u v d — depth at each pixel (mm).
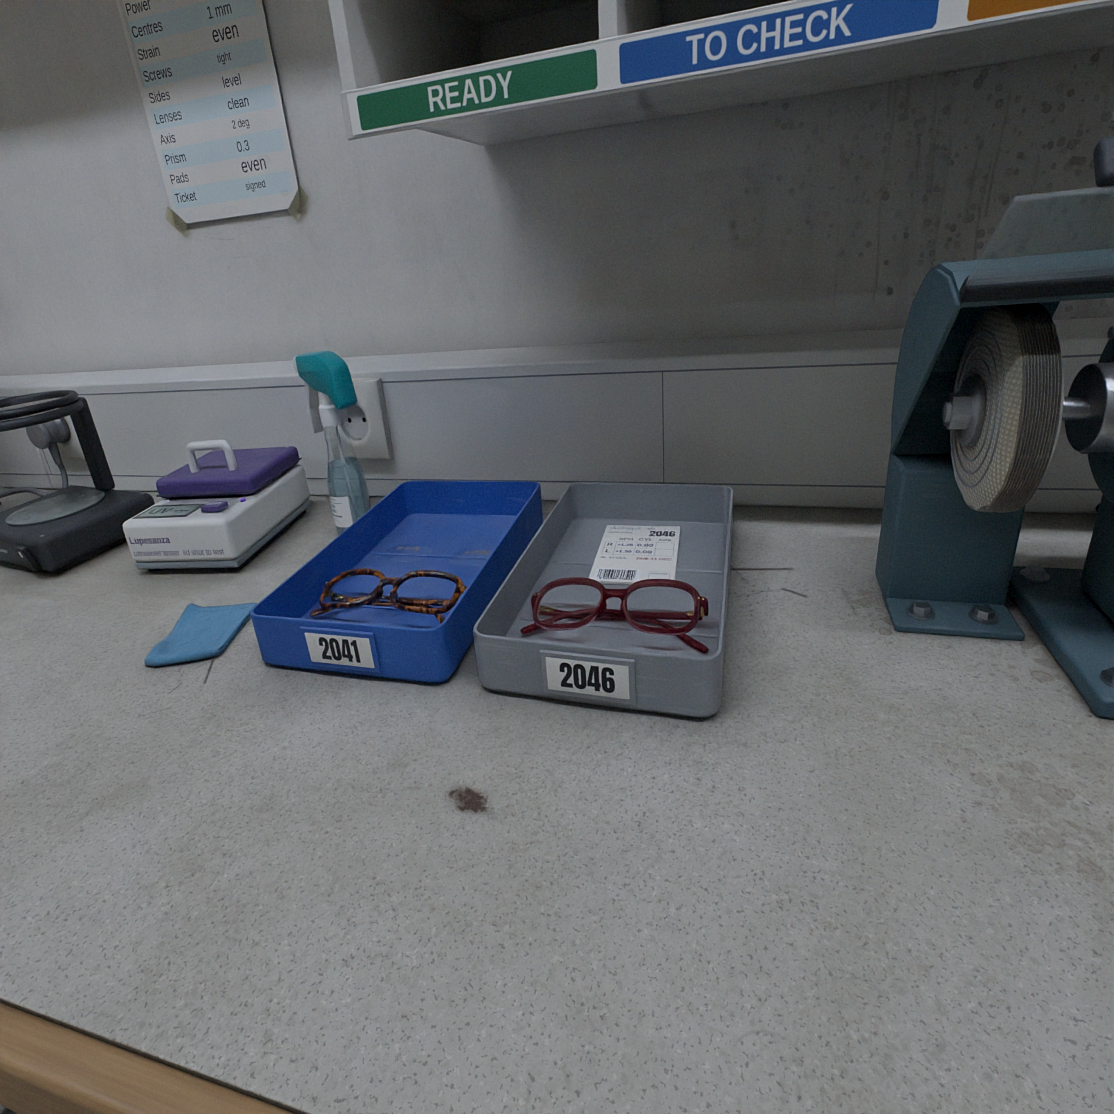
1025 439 325
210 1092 230
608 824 316
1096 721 343
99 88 788
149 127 788
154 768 384
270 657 460
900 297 620
